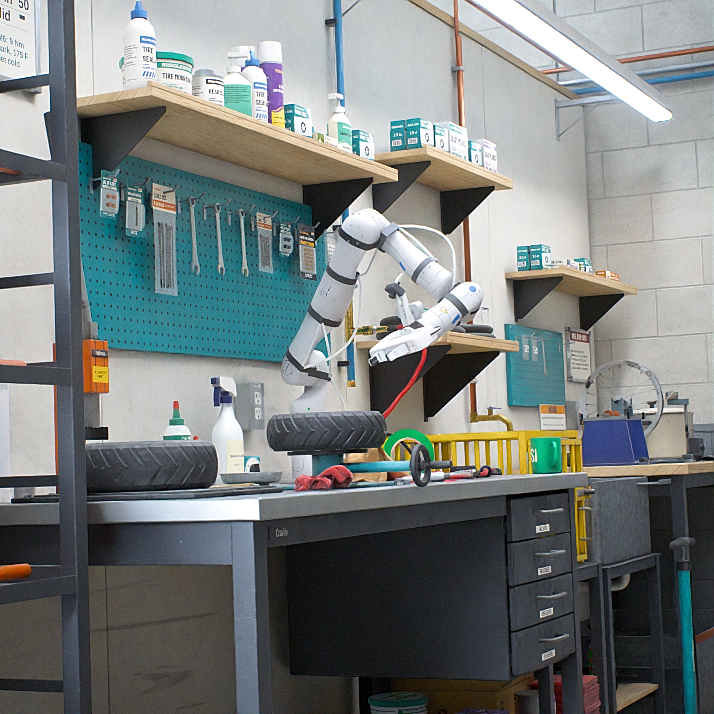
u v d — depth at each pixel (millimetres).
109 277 3452
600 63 5531
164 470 2801
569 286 6164
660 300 6632
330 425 3168
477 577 3779
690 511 6535
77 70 3427
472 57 5629
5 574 2644
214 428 3741
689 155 6607
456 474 3702
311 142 3893
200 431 3794
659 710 5306
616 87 5813
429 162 4714
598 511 4856
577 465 4745
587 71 5551
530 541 3874
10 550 2863
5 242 3164
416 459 3162
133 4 3645
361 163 4150
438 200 5254
